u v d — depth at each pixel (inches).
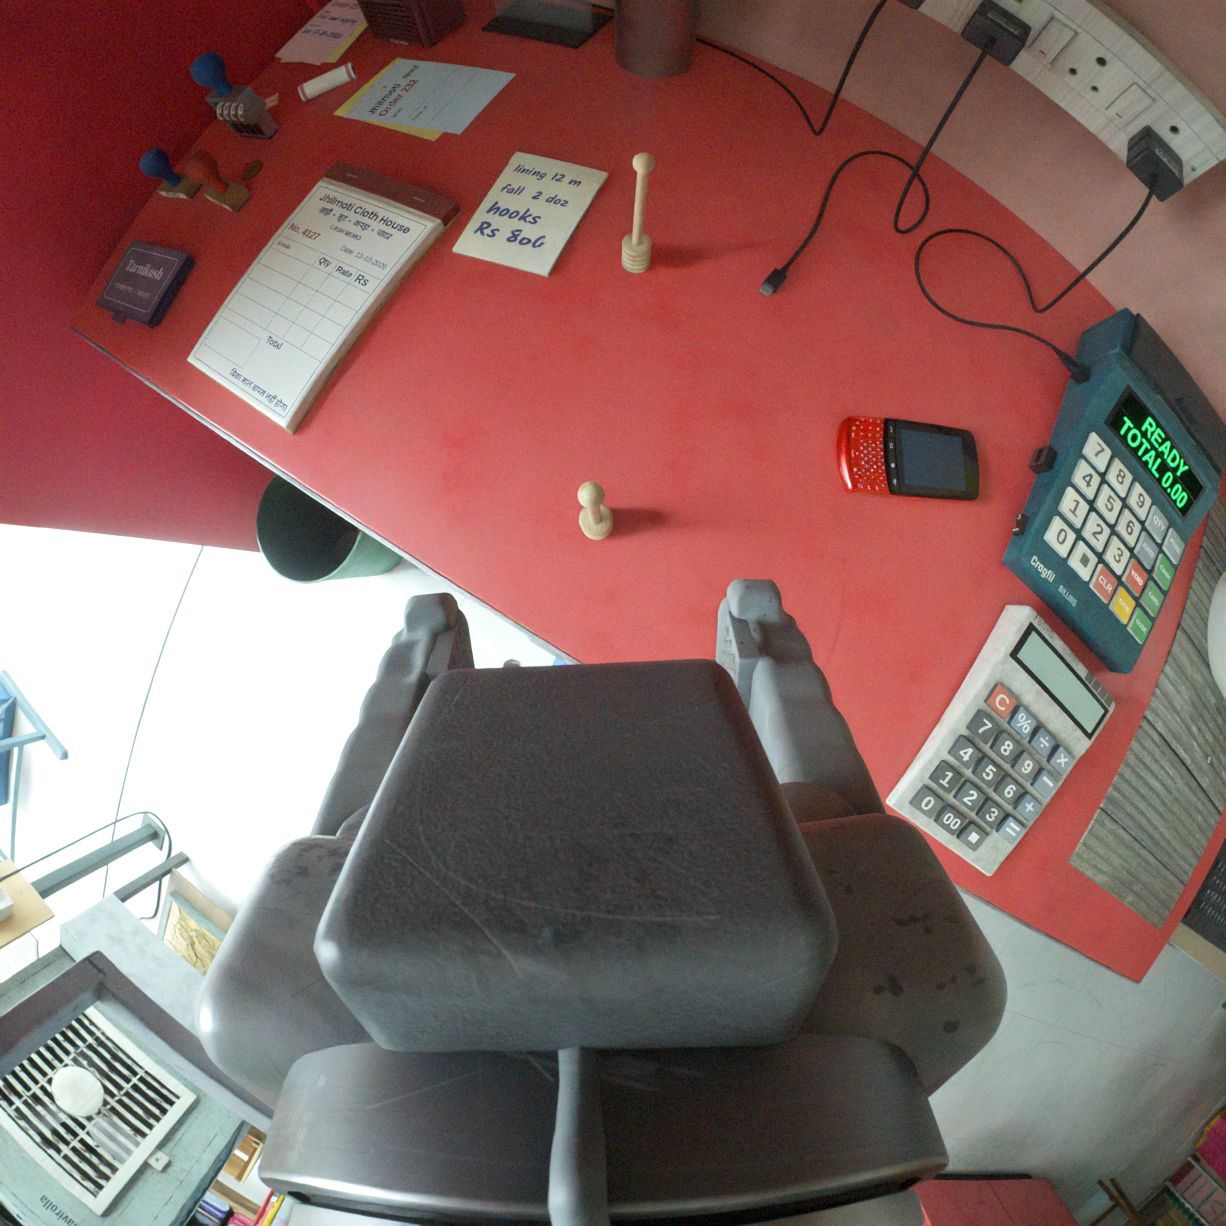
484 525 13.56
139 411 20.36
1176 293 10.10
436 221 12.67
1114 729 13.69
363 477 13.51
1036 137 9.38
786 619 5.87
